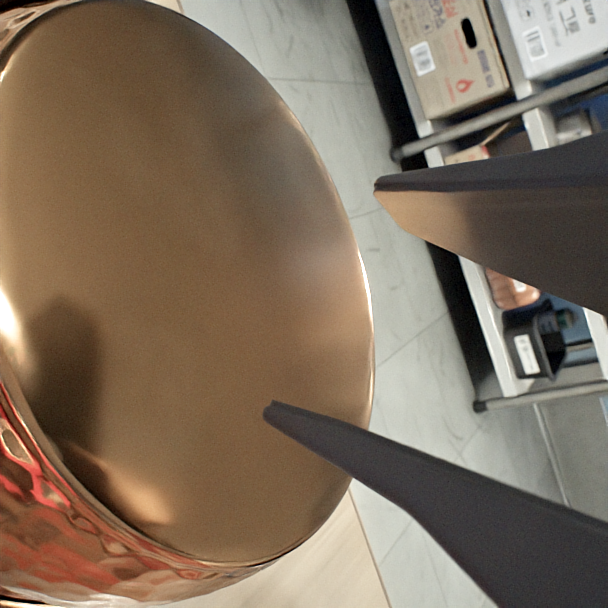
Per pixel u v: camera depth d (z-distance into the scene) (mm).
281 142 169
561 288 116
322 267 171
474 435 2360
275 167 164
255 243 150
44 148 110
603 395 2853
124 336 114
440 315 2366
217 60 155
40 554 108
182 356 124
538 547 71
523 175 96
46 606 141
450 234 115
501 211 103
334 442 91
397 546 1779
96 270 113
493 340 2321
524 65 2051
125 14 133
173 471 116
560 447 2988
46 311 103
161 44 140
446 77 2165
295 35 1985
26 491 101
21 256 102
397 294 2130
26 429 97
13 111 107
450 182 103
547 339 2534
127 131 126
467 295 2624
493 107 2875
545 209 98
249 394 137
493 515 75
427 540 1916
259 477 133
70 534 105
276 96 172
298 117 1886
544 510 72
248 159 156
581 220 97
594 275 109
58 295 105
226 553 121
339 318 172
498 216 104
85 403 105
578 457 2962
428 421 2097
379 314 2001
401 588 1747
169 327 123
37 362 100
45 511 103
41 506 102
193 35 150
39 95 111
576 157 93
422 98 2214
